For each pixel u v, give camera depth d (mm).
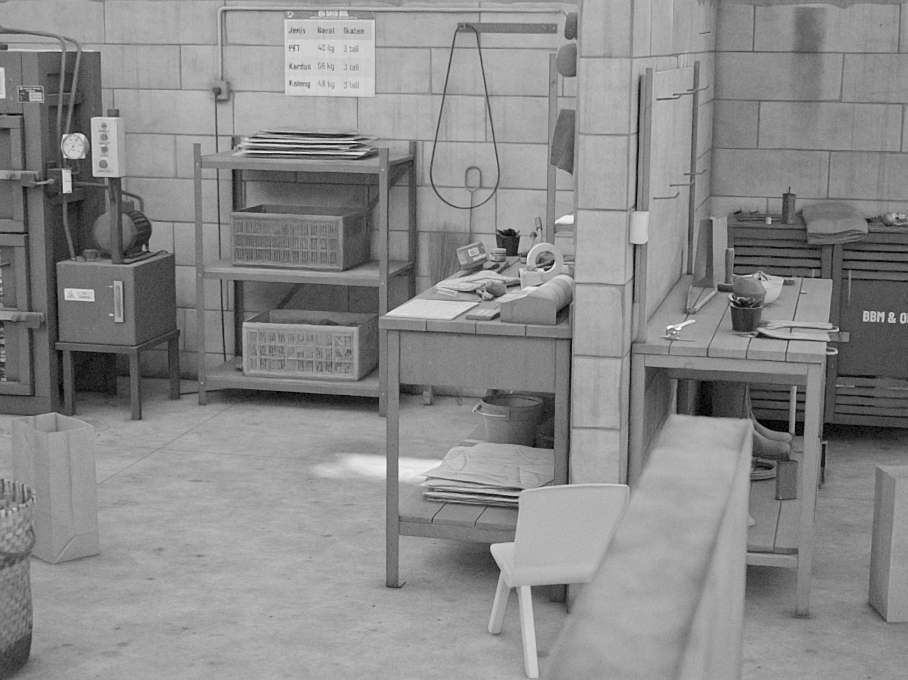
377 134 7621
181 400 7619
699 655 2007
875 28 7025
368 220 7598
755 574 5227
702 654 2057
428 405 7566
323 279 7283
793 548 4854
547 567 4415
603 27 4522
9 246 7179
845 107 7112
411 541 5532
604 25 4521
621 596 2084
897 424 6860
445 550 5439
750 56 7166
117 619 4770
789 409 7136
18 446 5363
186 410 7418
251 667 4419
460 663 4462
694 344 4803
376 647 4572
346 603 4924
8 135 7085
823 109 7135
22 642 4474
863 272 6794
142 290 7194
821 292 5812
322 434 6998
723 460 2713
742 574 2977
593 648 1911
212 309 7973
